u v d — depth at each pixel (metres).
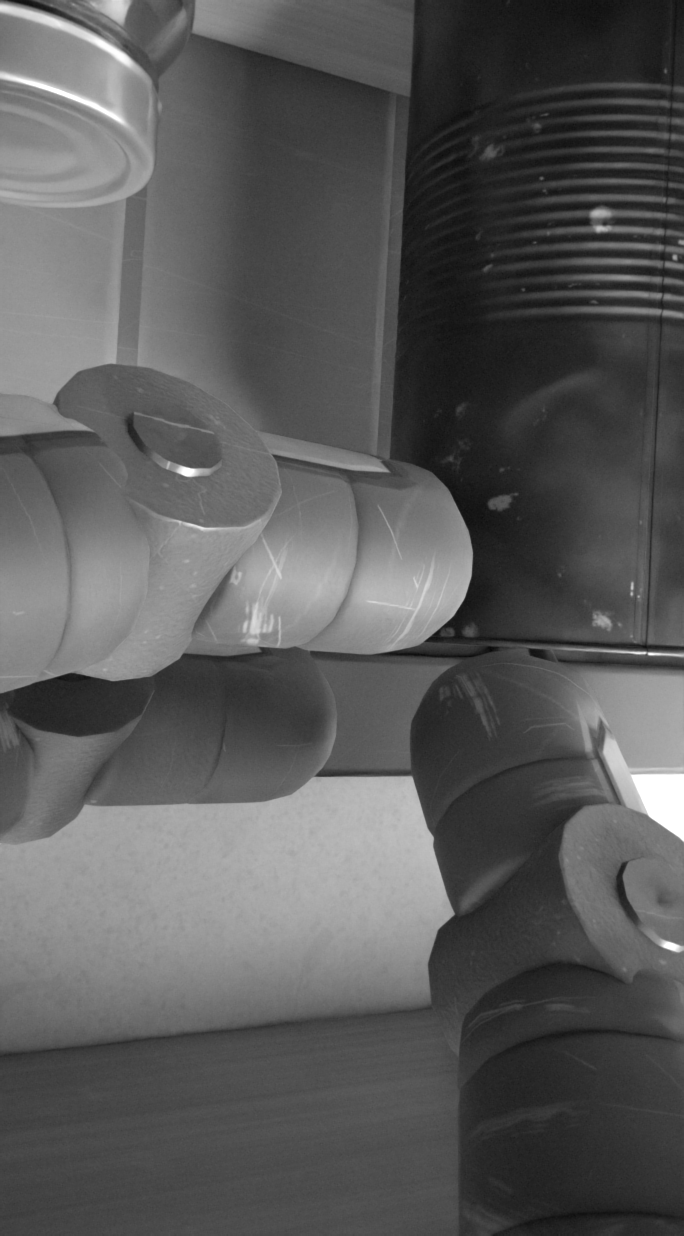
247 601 0.074
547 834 0.083
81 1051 0.335
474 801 0.088
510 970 0.080
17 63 0.186
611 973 0.074
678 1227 0.061
